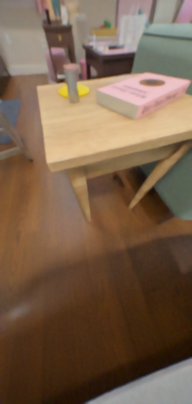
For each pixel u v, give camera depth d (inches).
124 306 17.39
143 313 16.97
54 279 19.35
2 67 80.21
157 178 14.69
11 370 14.61
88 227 24.22
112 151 6.55
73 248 21.97
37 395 13.68
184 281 18.97
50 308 17.43
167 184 17.12
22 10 75.69
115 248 21.84
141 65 16.95
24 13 76.57
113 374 14.26
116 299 17.83
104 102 9.20
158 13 78.26
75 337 15.83
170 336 15.80
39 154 38.54
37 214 26.14
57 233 23.64
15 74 95.65
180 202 15.63
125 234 23.27
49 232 23.78
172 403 8.25
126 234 23.27
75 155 6.02
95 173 9.80
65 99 10.46
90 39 69.45
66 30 55.11
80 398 13.50
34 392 13.78
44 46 87.39
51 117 8.52
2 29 79.10
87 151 6.18
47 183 31.33
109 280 19.13
